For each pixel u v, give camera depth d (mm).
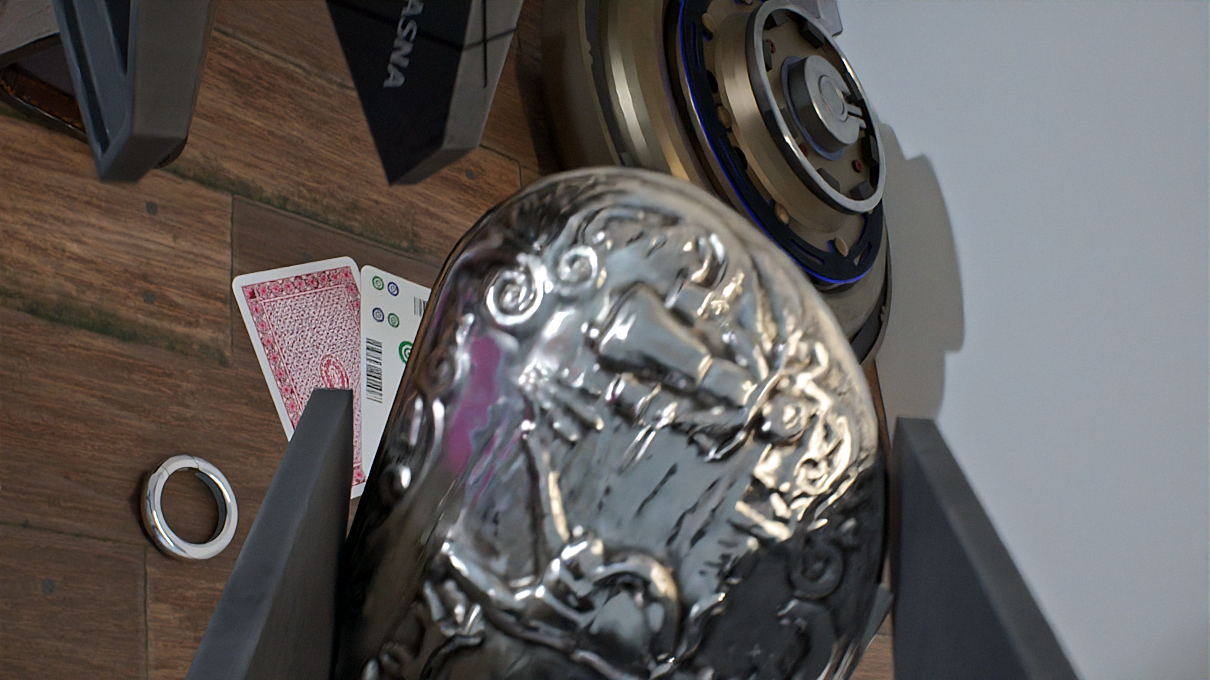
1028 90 810
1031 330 776
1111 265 751
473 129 163
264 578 114
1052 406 757
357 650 145
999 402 780
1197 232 720
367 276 523
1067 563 730
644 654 136
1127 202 752
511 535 140
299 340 486
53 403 400
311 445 139
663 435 139
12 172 414
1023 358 776
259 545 119
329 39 551
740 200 639
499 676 138
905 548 148
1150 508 706
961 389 798
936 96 854
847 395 147
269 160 504
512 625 137
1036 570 742
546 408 140
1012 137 811
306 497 128
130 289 436
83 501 398
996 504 767
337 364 497
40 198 419
